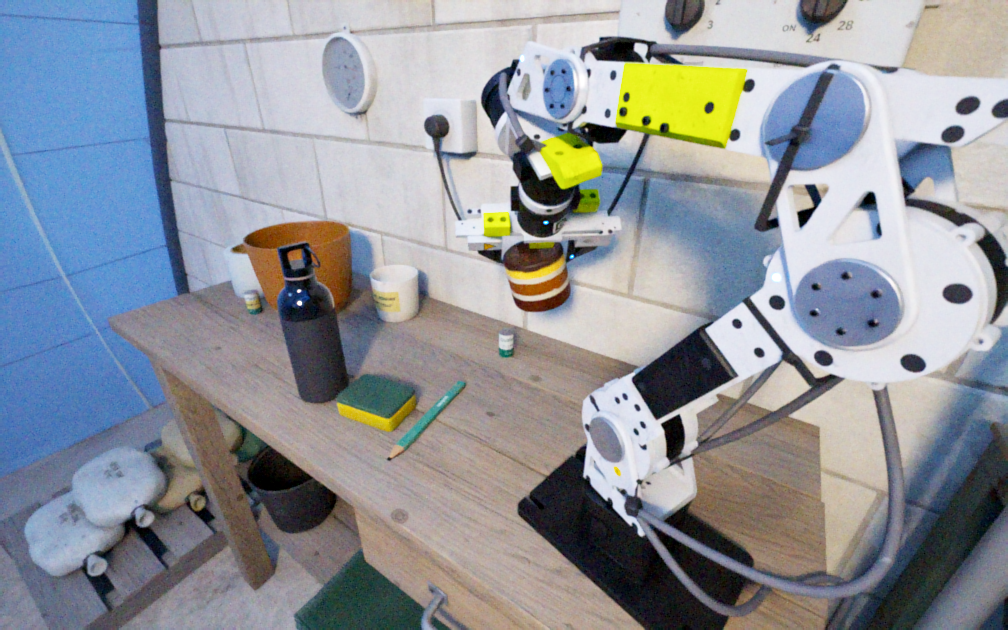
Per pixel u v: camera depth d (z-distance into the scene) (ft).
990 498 1.517
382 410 1.880
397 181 2.936
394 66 2.591
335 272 2.700
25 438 5.084
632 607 1.231
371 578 3.247
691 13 1.421
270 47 3.144
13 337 4.644
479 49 2.253
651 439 1.070
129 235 5.068
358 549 3.621
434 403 2.089
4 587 3.963
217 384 2.186
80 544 3.769
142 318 2.786
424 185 2.815
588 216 1.653
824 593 0.872
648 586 1.285
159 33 3.894
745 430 1.119
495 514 1.546
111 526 3.913
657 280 2.185
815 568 1.392
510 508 1.569
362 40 2.650
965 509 1.615
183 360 2.371
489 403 2.097
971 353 1.622
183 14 3.582
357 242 3.434
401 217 3.047
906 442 1.843
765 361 0.796
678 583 1.294
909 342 0.609
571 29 1.969
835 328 0.655
